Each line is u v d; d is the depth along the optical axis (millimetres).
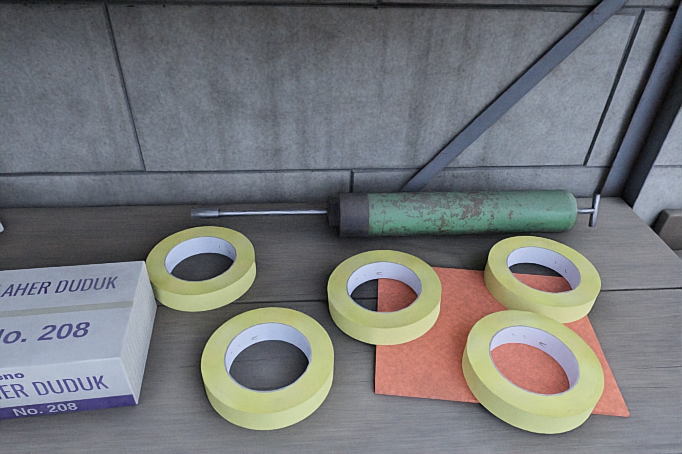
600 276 579
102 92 585
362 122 634
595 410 431
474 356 444
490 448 405
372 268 548
